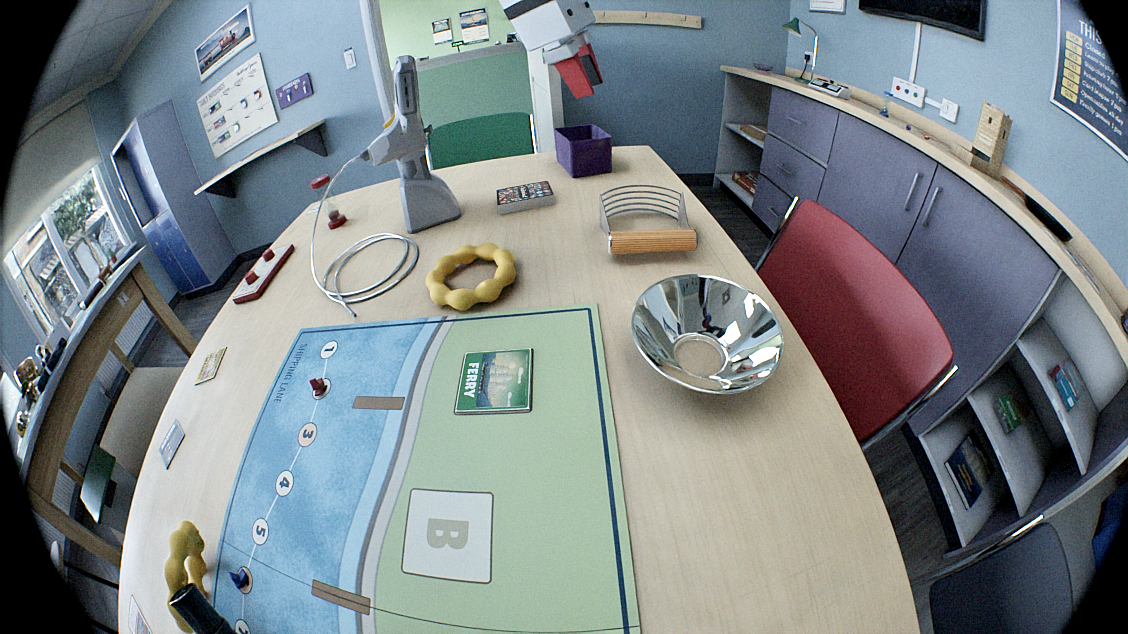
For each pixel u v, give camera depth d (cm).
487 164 68.2
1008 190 39.7
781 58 159.5
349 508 18.6
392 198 60.4
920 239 68.0
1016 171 38.8
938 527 50.3
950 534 44.6
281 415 24.2
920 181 63.0
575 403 25.5
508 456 22.5
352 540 16.7
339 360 29.5
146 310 132.8
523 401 25.6
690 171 219.8
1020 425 34.8
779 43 152.1
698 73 171.0
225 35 84.9
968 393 50.3
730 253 39.2
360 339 31.6
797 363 26.5
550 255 40.6
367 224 52.8
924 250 67.0
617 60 164.7
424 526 18.3
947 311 59.5
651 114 190.1
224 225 184.2
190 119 111.7
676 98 182.9
